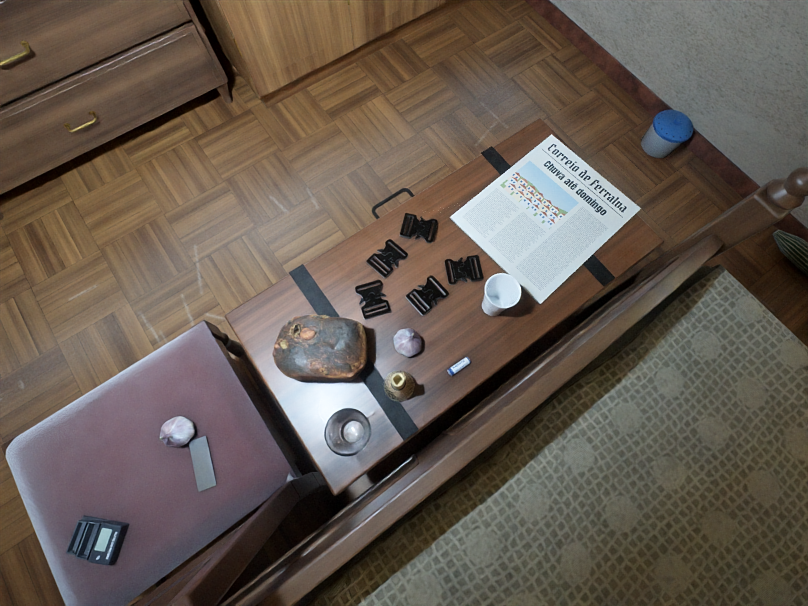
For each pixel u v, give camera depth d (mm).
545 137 1001
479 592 625
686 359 746
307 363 723
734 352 750
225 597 1057
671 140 1469
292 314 845
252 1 1201
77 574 698
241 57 1342
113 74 1247
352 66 1680
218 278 1375
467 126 1597
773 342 748
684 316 772
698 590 633
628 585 633
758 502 675
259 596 522
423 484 503
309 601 622
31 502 734
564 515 661
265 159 1528
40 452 755
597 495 672
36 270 1369
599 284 882
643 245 914
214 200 1468
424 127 1591
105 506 733
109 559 687
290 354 726
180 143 1542
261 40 1311
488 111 1623
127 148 1529
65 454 754
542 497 668
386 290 867
